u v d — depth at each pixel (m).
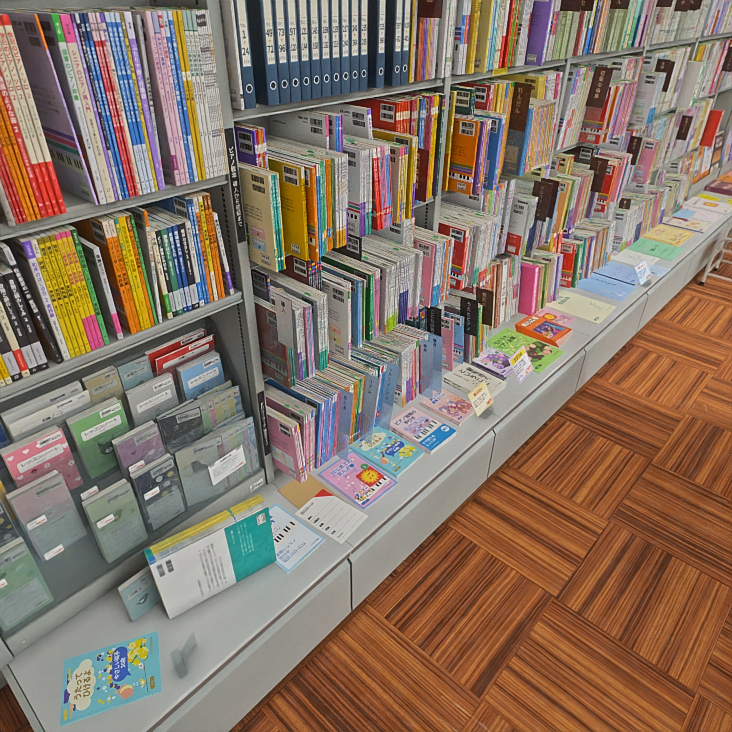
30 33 0.902
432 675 1.675
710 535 2.114
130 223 1.134
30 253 1.019
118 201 1.098
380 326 1.776
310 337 1.510
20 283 1.024
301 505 1.731
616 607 1.865
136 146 1.053
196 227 1.252
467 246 1.962
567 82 2.253
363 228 1.518
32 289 1.087
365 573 1.764
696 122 3.692
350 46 1.320
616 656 1.728
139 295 1.211
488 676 1.674
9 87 0.875
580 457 2.457
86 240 1.134
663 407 2.756
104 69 0.963
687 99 3.196
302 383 1.780
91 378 1.401
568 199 2.485
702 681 1.669
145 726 1.215
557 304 2.834
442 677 1.670
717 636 1.785
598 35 2.225
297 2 1.172
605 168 2.515
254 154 1.257
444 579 1.946
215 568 1.426
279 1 1.140
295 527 1.655
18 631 1.318
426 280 1.883
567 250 2.748
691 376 2.979
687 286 3.876
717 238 4.009
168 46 1.027
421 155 1.620
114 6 1.142
